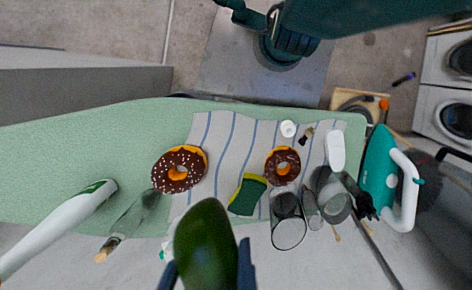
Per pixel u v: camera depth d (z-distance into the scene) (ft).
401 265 1.396
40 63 1.480
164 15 3.296
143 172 0.977
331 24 0.324
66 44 2.888
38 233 0.642
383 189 1.334
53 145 0.849
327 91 4.561
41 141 0.834
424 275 1.349
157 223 1.018
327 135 1.274
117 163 0.936
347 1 0.211
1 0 2.624
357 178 1.530
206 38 3.554
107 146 0.917
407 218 1.147
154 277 1.078
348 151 1.428
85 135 0.885
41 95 1.344
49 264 1.059
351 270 1.300
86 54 2.799
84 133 0.883
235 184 1.144
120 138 0.932
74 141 0.873
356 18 0.260
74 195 0.814
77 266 1.071
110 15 3.043
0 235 1.163
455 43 4.715
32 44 2.735
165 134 0.999
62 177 0.868
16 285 0.952
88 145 0.892
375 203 1.345
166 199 1.024
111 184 0.909
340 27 0.331
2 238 1.148
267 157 1.135
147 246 1.239
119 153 0.936
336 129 1.311
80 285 0.992
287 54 0.832
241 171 1.154
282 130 1.130
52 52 2.347
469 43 4.337
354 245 1.500
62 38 2.868
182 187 0.924
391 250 1.510
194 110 1.038
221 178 1.115
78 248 1.162
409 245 1.586
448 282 1.327
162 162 0.895
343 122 1.388
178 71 3.436
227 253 0.430
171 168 0.943
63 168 0.867
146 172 0.982
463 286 1.316
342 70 4.664
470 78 4.073
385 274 1.311
